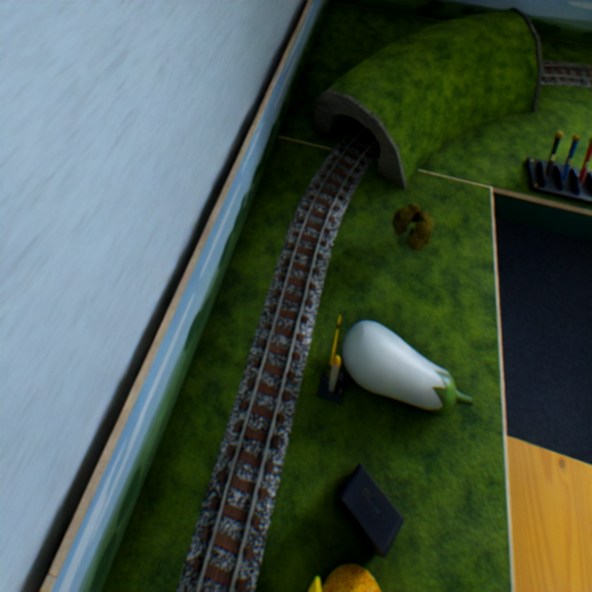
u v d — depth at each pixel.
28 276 0.326
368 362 0.569
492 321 0.667
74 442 0.425
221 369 0.623
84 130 0.359
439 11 1.207
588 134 0.930
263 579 0.481
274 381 0.610
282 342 0.645
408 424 0.577
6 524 0.350
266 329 0.656
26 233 0.317
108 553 0.475
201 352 0.638
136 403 0.477
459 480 0.538
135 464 0.503
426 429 0.573
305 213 0.795
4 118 0.281
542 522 0.561
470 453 0.556
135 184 0.452
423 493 0.529
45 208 0.331
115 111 0.396
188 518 0.515
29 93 0.297
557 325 1.377
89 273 0.400
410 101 0.834
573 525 0.559
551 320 1.388
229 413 0.587
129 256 0.465
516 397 1.243
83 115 0.355
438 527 0.509
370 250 0.748
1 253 0.298
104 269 0.423
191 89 0.542
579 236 0.864
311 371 0.621
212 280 0.661
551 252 1.547
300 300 0.686
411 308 0.681
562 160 0.881
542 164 0.850
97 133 0.376
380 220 0.788
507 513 0.517
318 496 0.528
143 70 0.429
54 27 0.309
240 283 0.709
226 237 0.692
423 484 0.535
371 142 0.912
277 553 0.494
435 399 0.562
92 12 0.344
